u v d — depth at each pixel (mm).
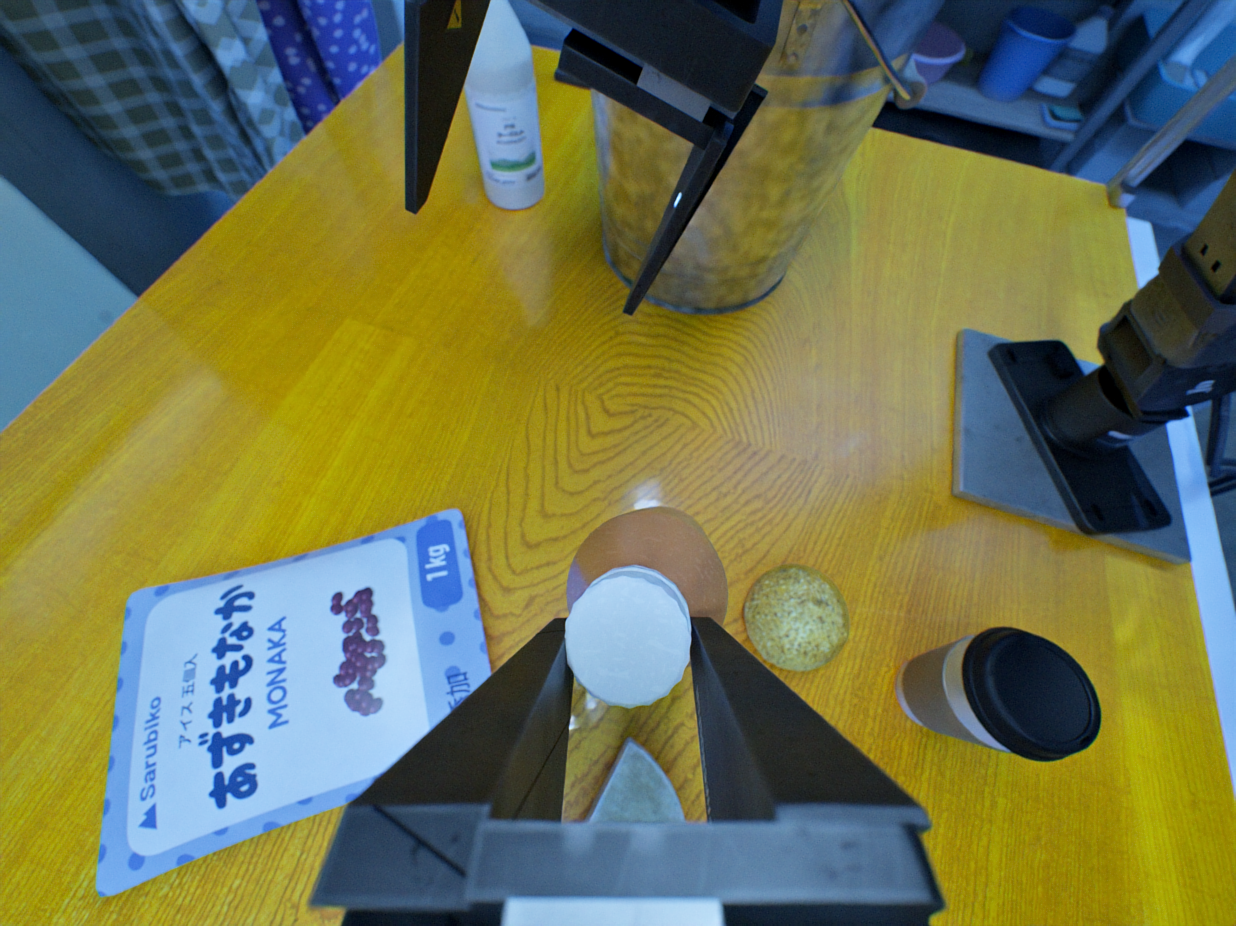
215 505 395
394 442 427
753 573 393
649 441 440
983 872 317
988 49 2202
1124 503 412
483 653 333
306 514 396
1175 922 311
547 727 107
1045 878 317
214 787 280
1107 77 2073
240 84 661
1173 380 331
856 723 351
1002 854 322
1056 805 335
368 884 59
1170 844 329
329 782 287
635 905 53
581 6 139
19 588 361
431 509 403
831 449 446
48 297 513
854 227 577
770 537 407
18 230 477
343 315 484
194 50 642
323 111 863
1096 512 411
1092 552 416
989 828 327
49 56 712
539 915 53
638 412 453
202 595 328
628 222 444
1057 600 397
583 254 536
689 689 355
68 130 970
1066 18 1886
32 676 337
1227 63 512
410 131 177
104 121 792
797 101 312
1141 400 352
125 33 735
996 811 332
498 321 490
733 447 442
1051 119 1969
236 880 296
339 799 292
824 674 364
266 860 301
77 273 530
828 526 414
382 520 397
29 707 329
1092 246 584
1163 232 1998
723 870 56
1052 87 2049
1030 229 592
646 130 355
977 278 551
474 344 477
